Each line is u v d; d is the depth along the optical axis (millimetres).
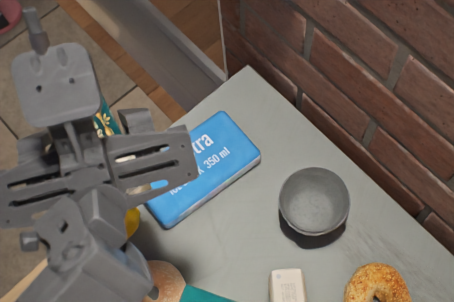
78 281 331
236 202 829
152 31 1906
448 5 499
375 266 760
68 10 1955
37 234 381
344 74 723
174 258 806
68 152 405
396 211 814
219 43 1886
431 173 725
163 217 791
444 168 687
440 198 745
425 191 765
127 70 1867
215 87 1827
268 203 826
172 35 1898
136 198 459
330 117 852
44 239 378
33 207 442
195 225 820
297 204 801
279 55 839
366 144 819
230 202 829
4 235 1699
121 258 356
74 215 366
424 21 535
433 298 772
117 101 1831
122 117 502
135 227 790
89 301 338
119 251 370
